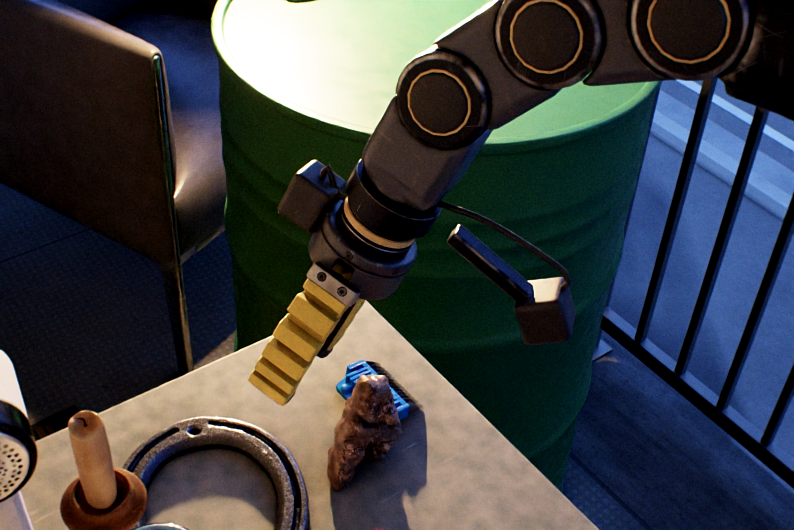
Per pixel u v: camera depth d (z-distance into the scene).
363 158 0.459
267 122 1.166
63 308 2.141
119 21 2.132
